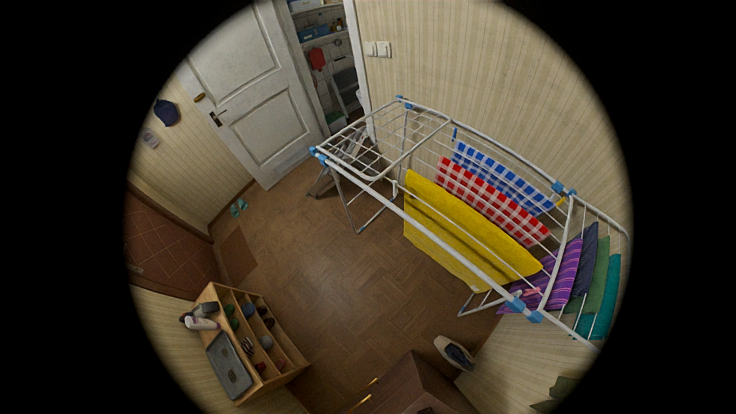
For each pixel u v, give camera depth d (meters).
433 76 0.608
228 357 0.609
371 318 1.182
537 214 0.530
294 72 1.176
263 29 0.723
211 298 0.768
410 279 1.279
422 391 0.372
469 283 0.794
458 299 1.169
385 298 1.237
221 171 1.528
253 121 1.243
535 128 0.460
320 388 0.960
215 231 1.702
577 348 0.297
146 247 0.632
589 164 0.355
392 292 1.251
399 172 1.282
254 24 0.644
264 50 0.863
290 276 1.376
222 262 1.501
